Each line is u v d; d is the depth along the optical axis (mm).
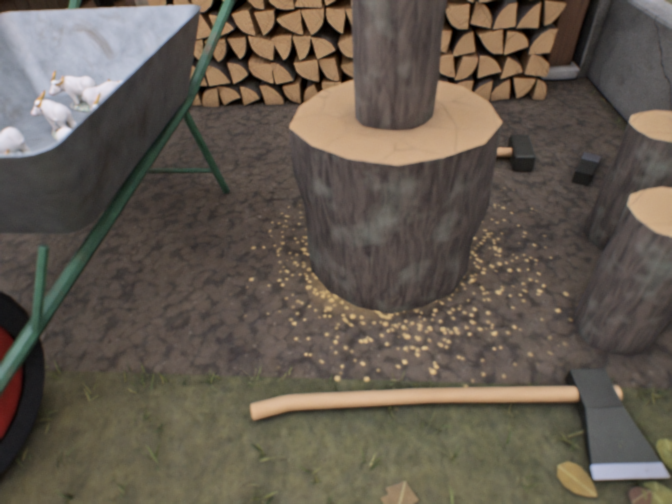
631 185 1054
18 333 851
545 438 832
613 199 1107
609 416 824
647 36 1565
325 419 881
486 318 1045
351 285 1047
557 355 961
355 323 1053
